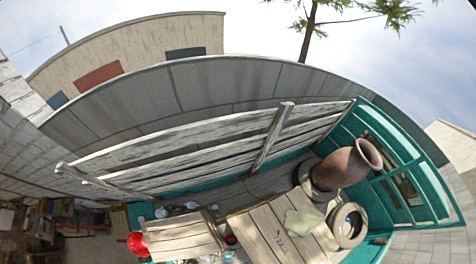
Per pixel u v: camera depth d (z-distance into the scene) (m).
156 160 0.563
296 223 0.413
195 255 0.364
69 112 0.133
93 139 0.261
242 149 0.469
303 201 0.517
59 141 0.146
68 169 0.123
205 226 0.521
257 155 0.598
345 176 0.525
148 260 0.346
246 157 0.562
